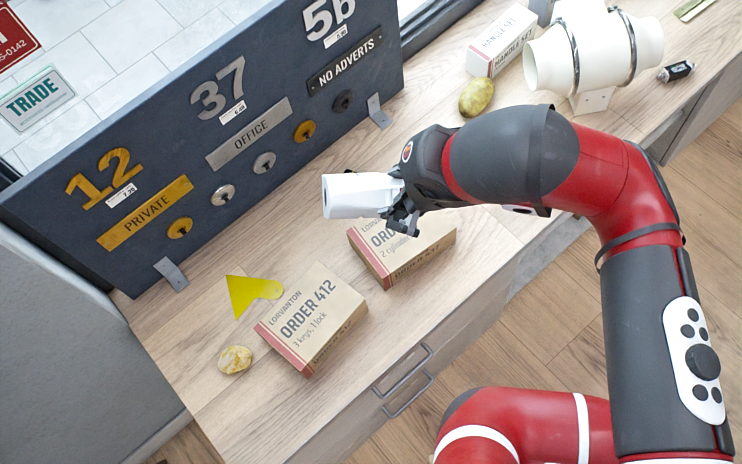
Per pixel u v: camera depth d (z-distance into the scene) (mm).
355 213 906
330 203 897
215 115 1049
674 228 597
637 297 573
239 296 1247
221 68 984
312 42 1087
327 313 1142
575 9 1263
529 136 563
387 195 877
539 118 565
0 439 1224
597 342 1779
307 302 1155
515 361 1780
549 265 1884
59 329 1111
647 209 609
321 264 1182
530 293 1855
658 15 1422
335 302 1149
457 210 1276
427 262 1237
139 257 1176
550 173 574
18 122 903
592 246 1895
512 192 589
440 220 1194
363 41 1177
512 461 736
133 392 1463
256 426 1143
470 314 1417
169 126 994
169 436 1769
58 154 901
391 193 875
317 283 1168
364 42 1181
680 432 511
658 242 593
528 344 1796
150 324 1243
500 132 577
